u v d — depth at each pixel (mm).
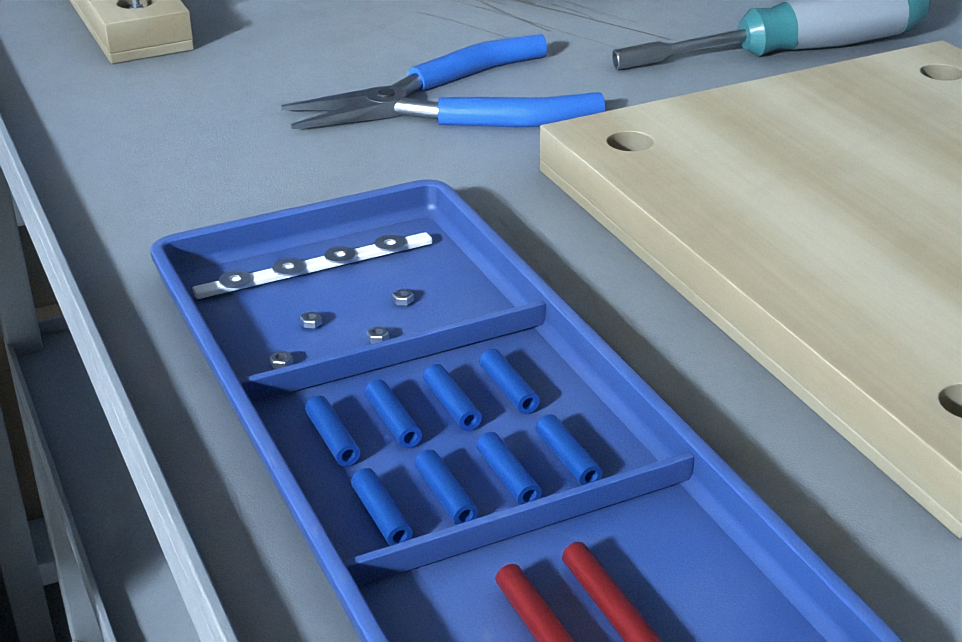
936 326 475
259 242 560
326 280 542
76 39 762
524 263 525
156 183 618
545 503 415
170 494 421
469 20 779
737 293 498
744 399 479
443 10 792
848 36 728
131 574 847
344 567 388
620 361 470
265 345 504
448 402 462
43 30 773
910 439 428
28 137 659
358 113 664
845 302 488
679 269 531
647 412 454
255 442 439
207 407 478
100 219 591
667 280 542
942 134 600
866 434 448
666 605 393
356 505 430
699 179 567
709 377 490
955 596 399
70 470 931
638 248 557
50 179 622
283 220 560
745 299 494
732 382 487
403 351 490
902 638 385
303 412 470
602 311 526
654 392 455
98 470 930
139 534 877
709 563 407
